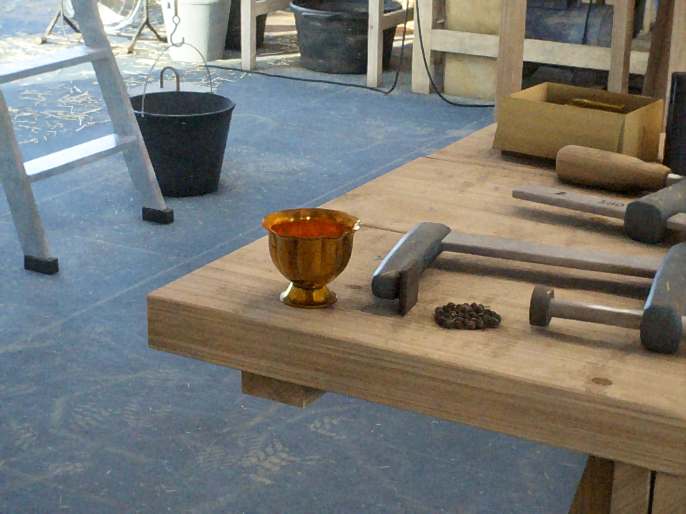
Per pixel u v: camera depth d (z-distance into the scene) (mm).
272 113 4819
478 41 5007
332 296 915
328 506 2263
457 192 1157
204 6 5529
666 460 777
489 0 4998
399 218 1087
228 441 2474
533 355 837
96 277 3249
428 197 1141
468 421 831
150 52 5795
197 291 927
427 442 2485
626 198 1150
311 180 4047
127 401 2621
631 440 784
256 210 3763
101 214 3703
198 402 2623
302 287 906
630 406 779
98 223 3630
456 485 2338
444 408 836
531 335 866
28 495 2278
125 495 2284
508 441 2495
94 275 3261
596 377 808
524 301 922
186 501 2269
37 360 2792
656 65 2409
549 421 805
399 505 2271
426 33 5094
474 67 5086
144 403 2614
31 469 2361
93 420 2542
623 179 1152
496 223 1079
